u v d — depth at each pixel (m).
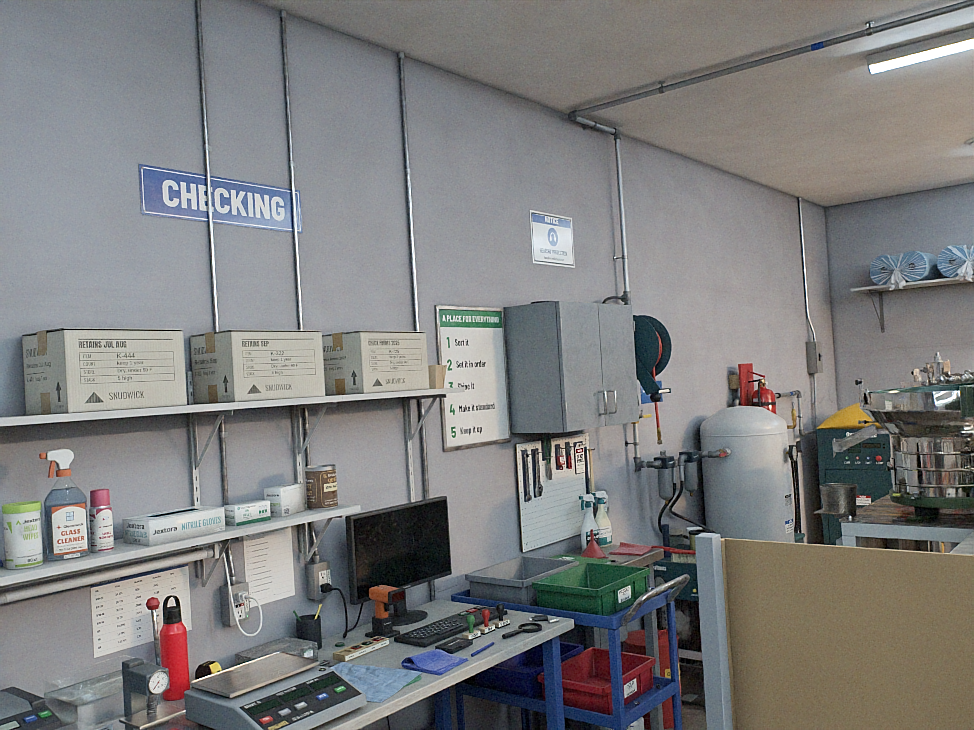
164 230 2.635
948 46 3.631
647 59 3.712
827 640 1.280
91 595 2.399
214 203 2.774
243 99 2.886
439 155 3.638
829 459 6.591
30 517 2.098
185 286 2.679
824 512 3.531
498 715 3.731
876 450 6.381
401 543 3.146
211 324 2.743
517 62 3.656
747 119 4.710
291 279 2.999
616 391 4.057
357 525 2.987
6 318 2.268
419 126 3.551
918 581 1.201
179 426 2.637
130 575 2.489
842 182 6.538
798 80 4.109
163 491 2.584
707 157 5.507
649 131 4.829
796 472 6.406
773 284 6.504
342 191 3.204
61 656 2.328
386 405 3.317
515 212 4.031
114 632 2.443
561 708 3.016
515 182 4.044
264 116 2.949
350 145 3.248
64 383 2.142
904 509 3.489
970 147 5.664
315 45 3.143
